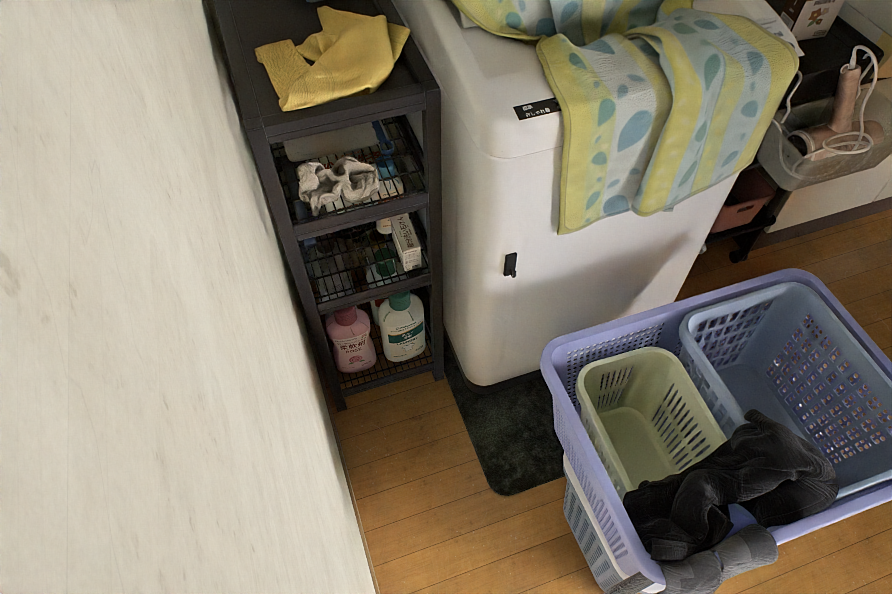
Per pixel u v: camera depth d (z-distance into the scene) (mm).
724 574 876
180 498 181
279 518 345
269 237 1085
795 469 892
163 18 465
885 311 1739
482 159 943
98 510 126
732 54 952
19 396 108
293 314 1158
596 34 1017
